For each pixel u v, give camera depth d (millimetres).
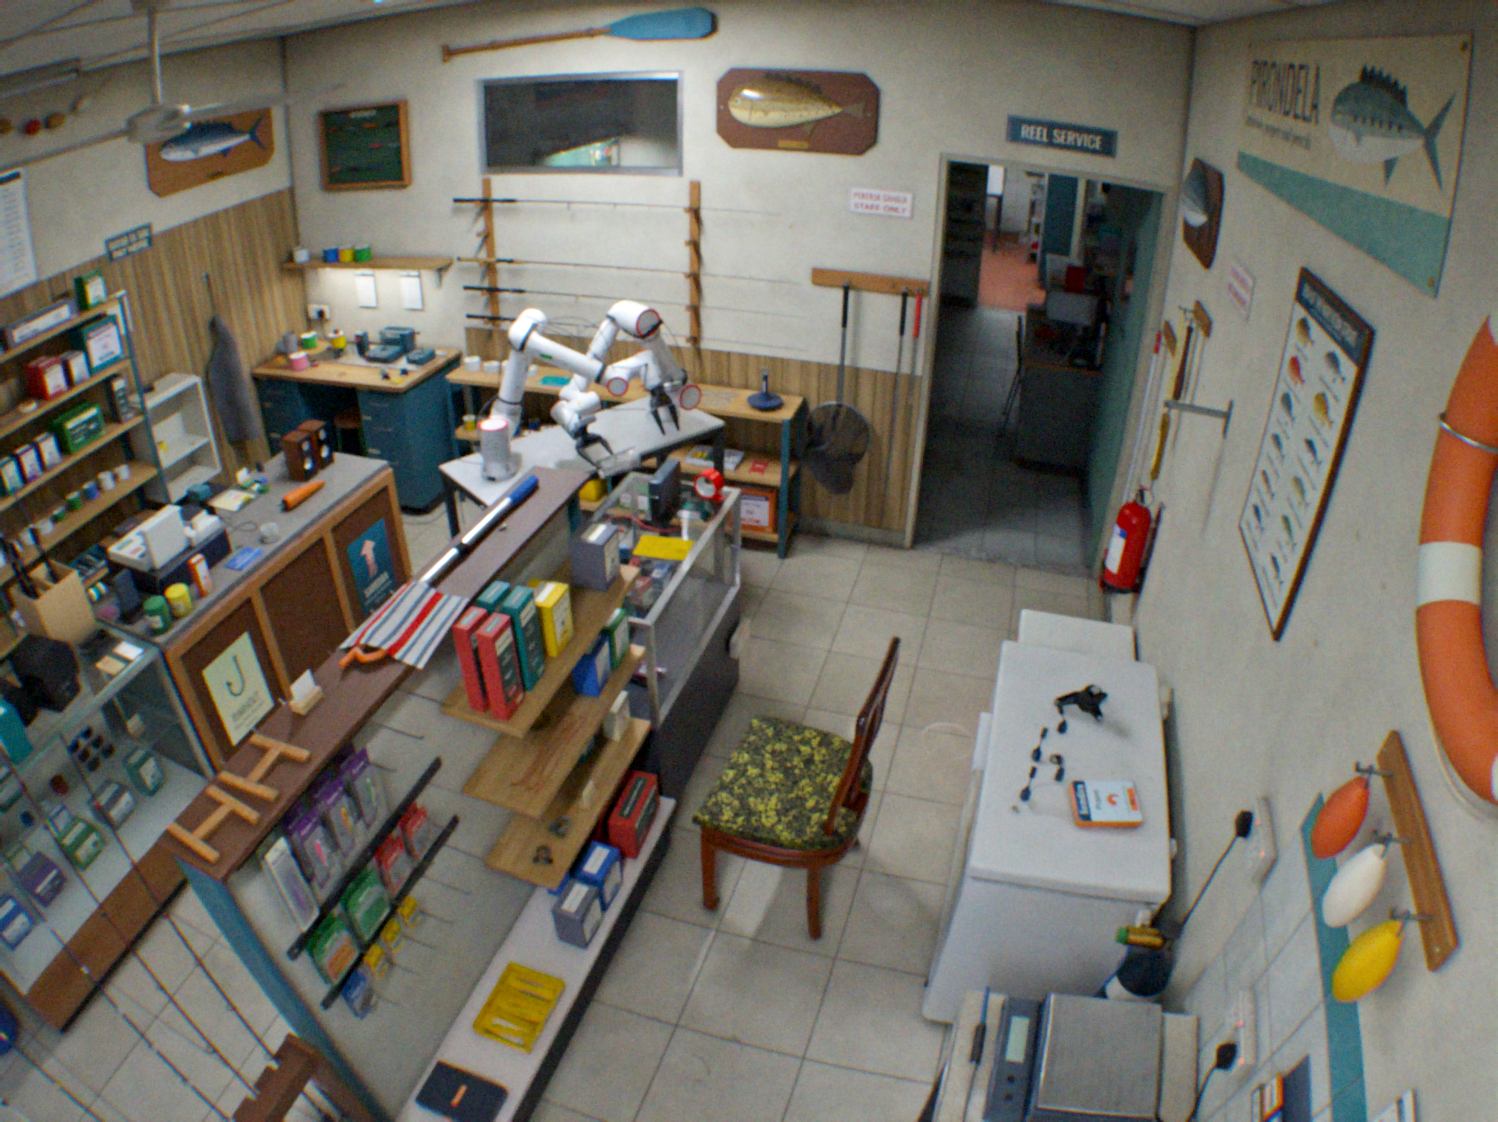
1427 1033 746
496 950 2401
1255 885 1541
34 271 3165
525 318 3256
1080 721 2477
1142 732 2426
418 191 4657
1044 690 2600
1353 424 1486
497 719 1956
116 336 3570
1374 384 1390
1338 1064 937
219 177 4230
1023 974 2211
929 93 3705
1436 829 909
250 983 2390
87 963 2130
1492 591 894
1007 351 7799
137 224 3760
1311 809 1370
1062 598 4500
